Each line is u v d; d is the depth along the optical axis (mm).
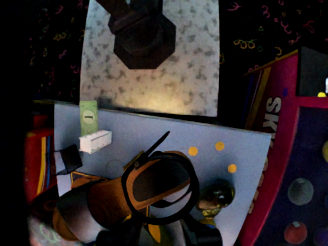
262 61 1178
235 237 458
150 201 216
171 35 470
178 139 444
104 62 521
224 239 464
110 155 480
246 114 898
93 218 175
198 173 447
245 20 1151
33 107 888
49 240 613
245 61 1202
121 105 530
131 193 221
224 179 435
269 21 1115
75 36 1384
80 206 185
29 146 502
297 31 1080
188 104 499
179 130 440
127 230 123
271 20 1110
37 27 1443
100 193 227
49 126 692
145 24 376
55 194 862
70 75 1439
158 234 435
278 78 552
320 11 992
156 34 406
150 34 409
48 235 606
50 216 670
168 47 477
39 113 642
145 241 509
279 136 509
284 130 481
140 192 217
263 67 703
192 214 467
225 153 430
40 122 635
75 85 1443
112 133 470
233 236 458
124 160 475
